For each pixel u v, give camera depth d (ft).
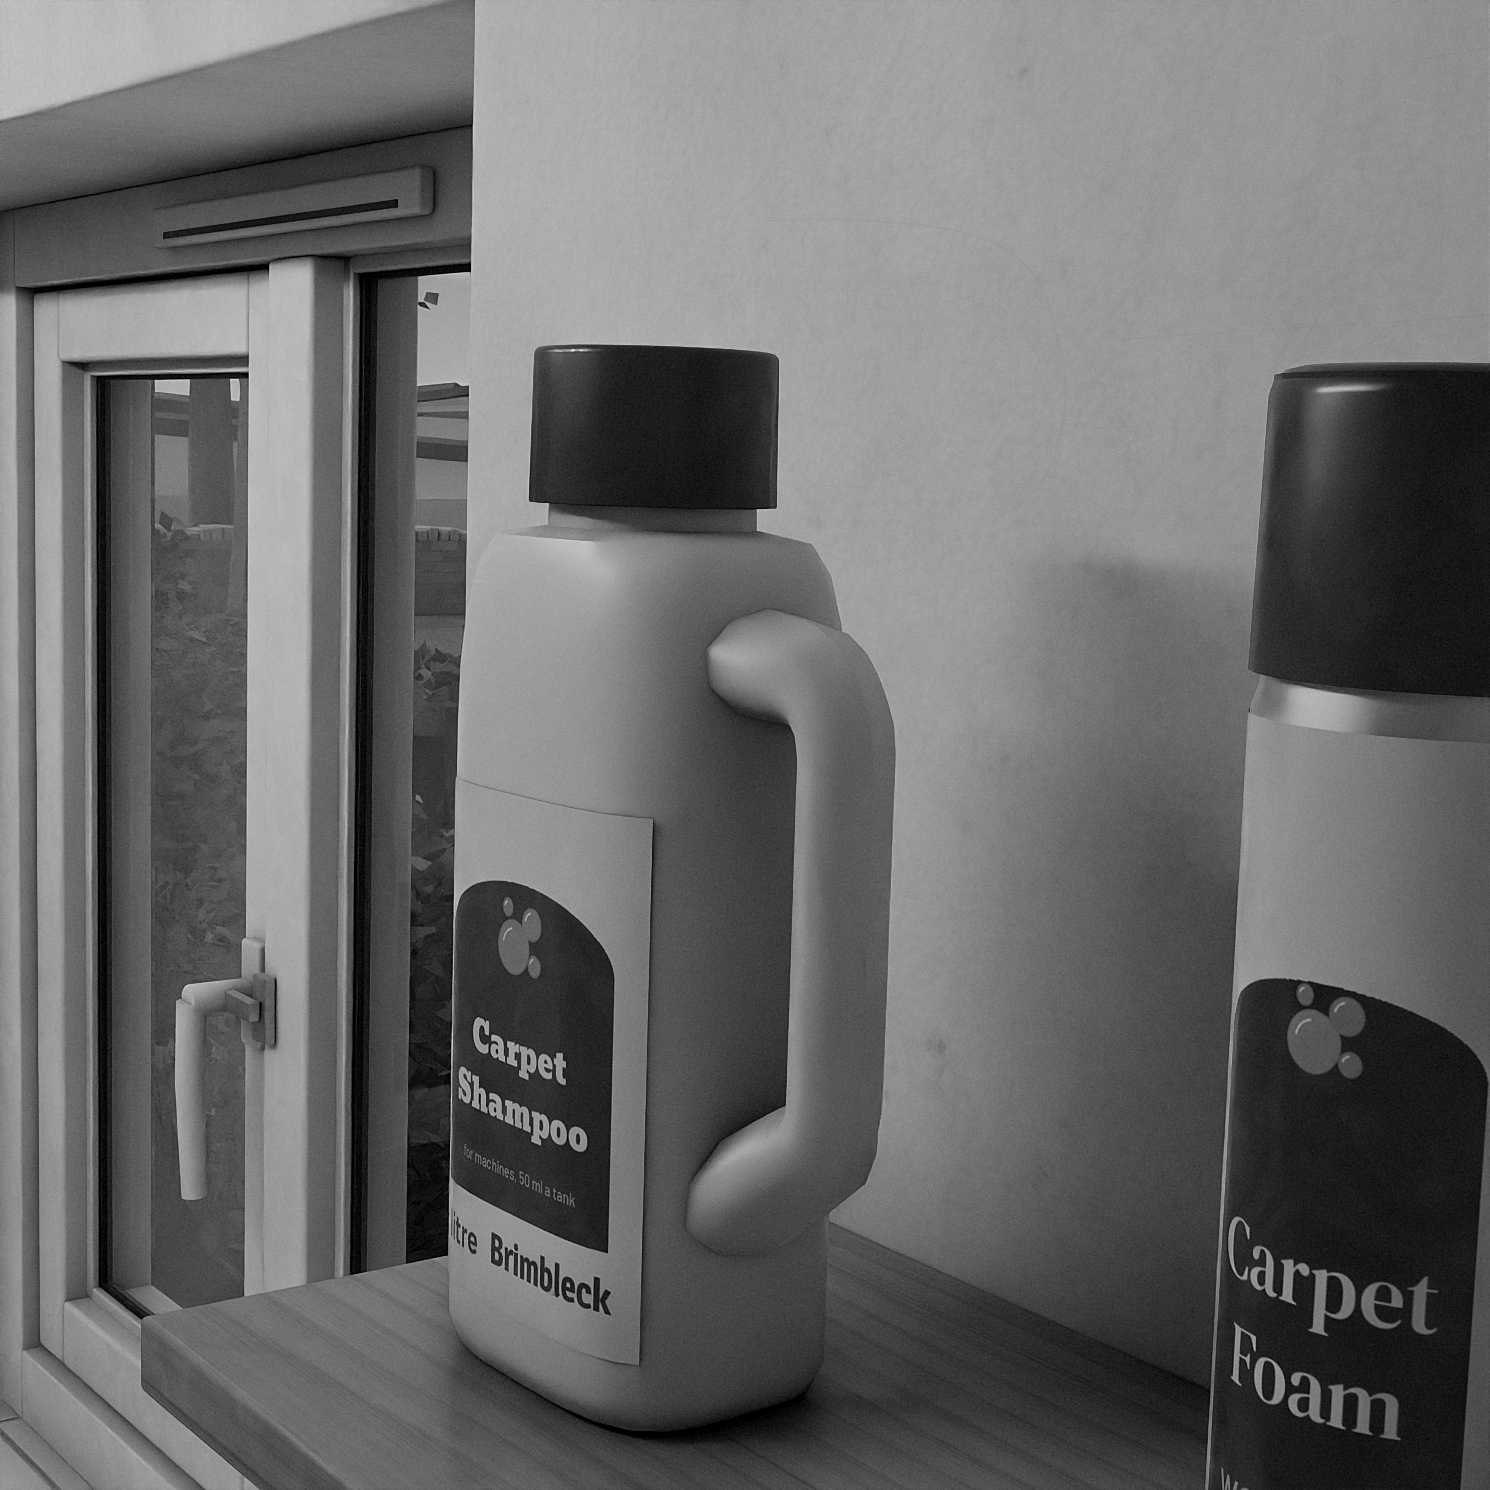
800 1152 1.669
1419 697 1.183
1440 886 1.184
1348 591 1.194
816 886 1.643
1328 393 1.201
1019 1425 1.807
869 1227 2.235
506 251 2.681
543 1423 1.785
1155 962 1.920
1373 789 1.194
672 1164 1.727
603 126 2.510
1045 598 2.003
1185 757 1.883
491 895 1.823
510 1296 1.831
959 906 2.110
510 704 1.791
